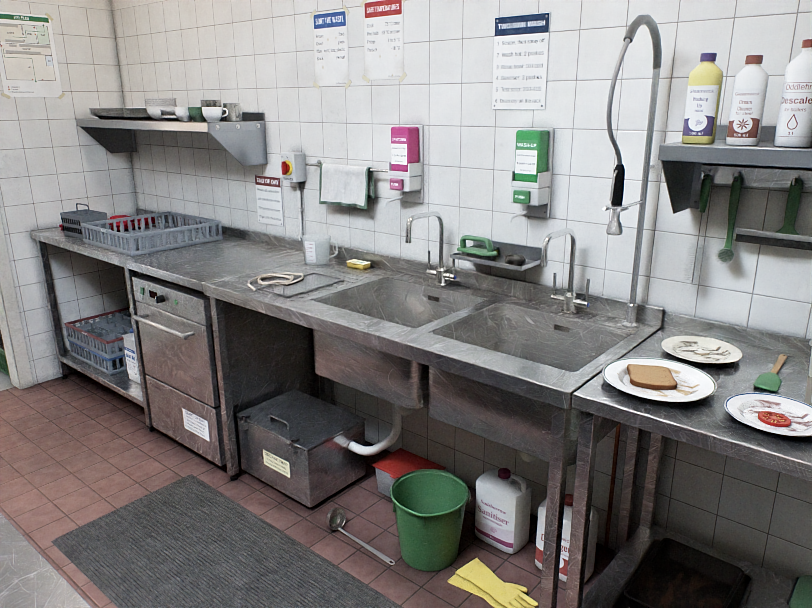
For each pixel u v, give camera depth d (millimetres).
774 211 1785
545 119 2160
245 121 3066
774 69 1708
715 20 1771
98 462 2976
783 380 1652
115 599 2151
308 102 2870
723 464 2041
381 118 2619
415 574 2263
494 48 2216
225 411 2718
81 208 3817
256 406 2870
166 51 3482
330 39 2697
